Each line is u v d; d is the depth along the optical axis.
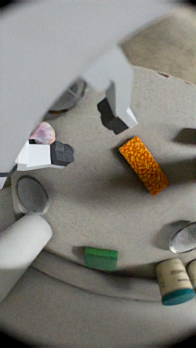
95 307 0.193
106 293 0.228
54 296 0.200
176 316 0.149
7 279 0.120
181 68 0.782
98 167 0.230
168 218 0.227
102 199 0.244
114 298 0.226
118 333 0.122
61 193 0.259
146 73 0.171
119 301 0.217
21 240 0.198
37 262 0.275
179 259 0.245
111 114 0.052
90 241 0.279
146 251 0.258
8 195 0.589
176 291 0.152
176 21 0.578
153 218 0.233
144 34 0.739
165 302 0.150
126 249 0.266
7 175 0.060
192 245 0.211
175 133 0.188
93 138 0.219
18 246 0.182
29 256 0.192
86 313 0.172
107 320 0.158
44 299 0.182
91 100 0.202
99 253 0.261
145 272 0.280
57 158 0.079
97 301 0.212
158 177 0.198
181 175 0.203
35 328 0.100
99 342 0.097
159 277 0.221
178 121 0.182
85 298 0.216
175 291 0.154
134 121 0.055
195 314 0.136
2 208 0.469
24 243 0.198
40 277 0.243
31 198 0.281
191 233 0.224
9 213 0.459
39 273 0.255
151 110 0.187
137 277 0.292
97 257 0.249
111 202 0.241
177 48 0.716
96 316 0.167
